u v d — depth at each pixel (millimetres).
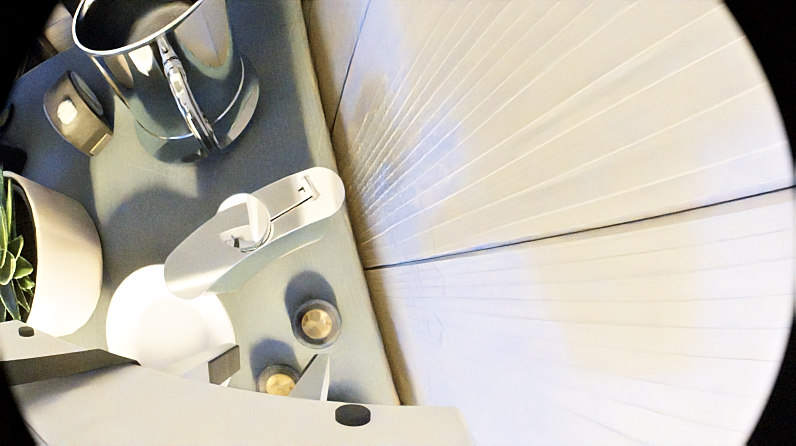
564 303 89
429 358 220
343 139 310
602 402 78
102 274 224
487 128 105
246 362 253
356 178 296
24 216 150
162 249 246
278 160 275
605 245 71
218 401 57
